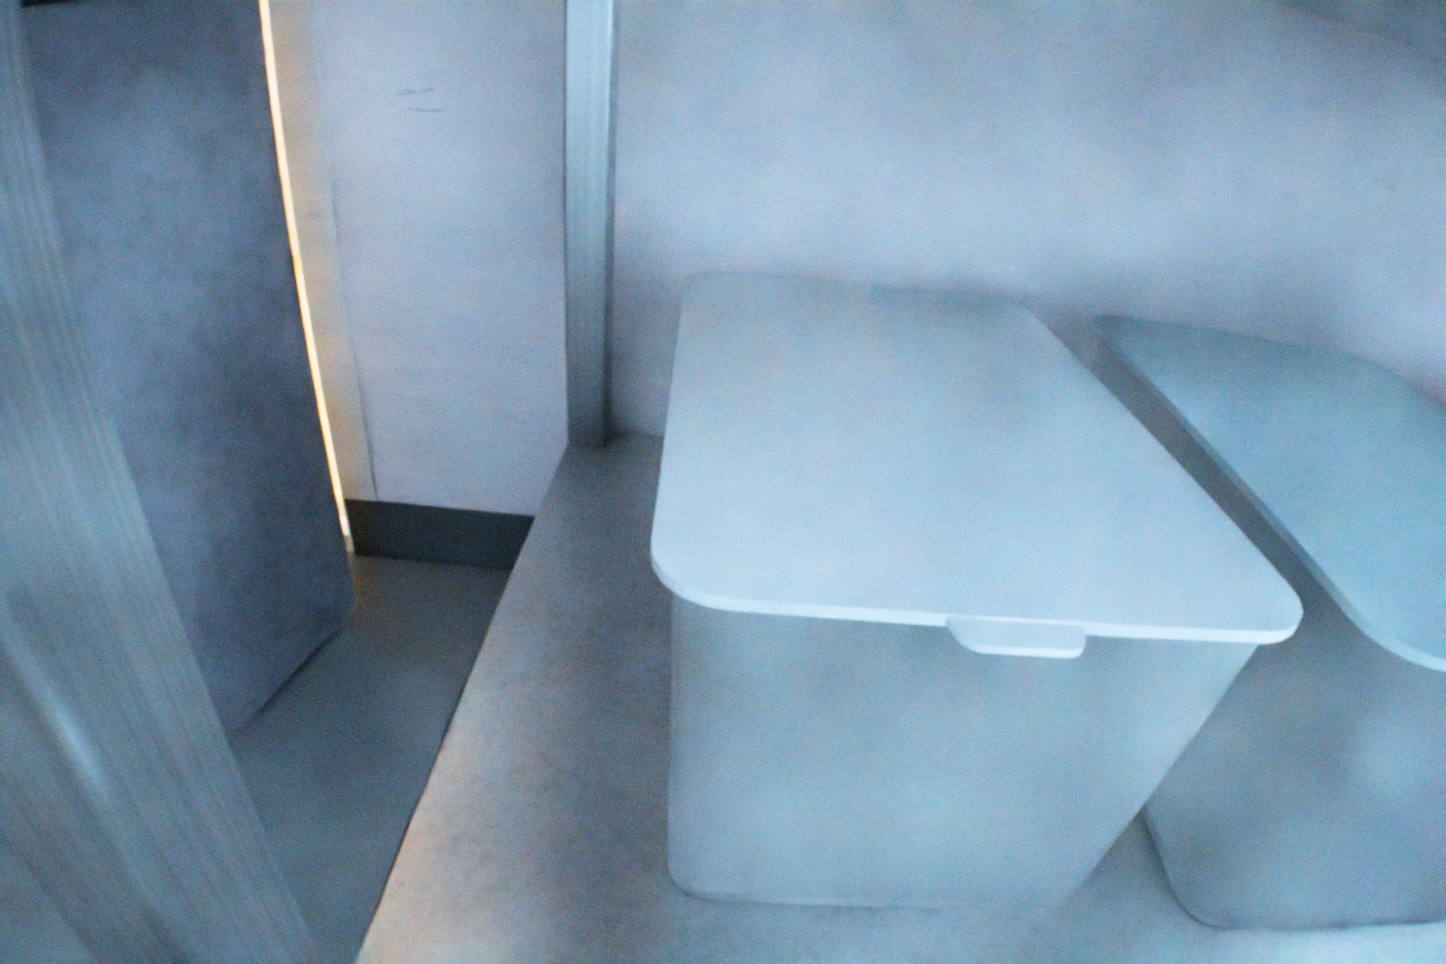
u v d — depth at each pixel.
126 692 0.131
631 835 0.403
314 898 0.573
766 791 0.433
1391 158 0.647
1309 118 0.637
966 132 0.667
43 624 0.110
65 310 0.109
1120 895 0.391
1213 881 0.399
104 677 0.125
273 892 0.187
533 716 0.464
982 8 0.614
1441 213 0.667
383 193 0.714
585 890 0.374
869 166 0.686
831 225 0.715
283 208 0.614
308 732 0.706
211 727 0.159
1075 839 0.420
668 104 0.666
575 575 0.580
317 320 0.778
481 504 0.894
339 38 0.642
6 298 0.098
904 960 0.356
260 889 0.181
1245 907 0.385
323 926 0.555
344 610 0.813
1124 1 0.602
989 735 0.481
